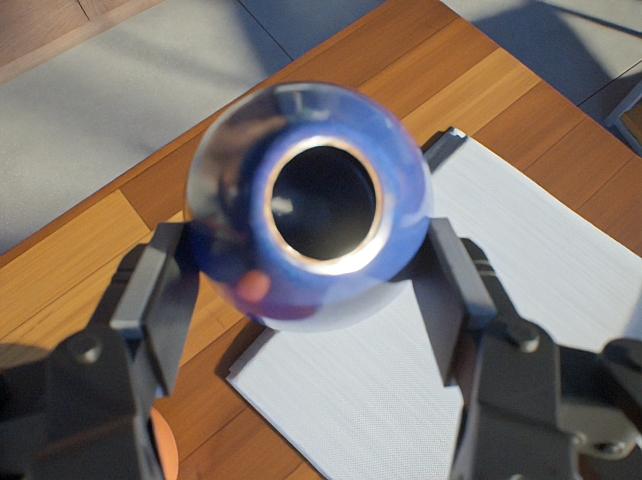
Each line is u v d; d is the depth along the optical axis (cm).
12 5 107.4
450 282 9.0
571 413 7.4
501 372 7.0
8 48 114.7
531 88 29.2
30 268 25.2
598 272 24.1
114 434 5.5
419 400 22.0
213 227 8.1
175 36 129.5
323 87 9.5
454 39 30.8
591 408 7.2
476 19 130.4
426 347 23.0
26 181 112.8
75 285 24.8
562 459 5.3
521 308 23.6
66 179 112.9
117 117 119.5
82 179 112.8
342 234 17.0
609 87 121.1
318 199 16.9
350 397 22.1
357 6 132.8
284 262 7.2
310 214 16.9
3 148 116.5
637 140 109.9
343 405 21.9
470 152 27.0
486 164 26.6
